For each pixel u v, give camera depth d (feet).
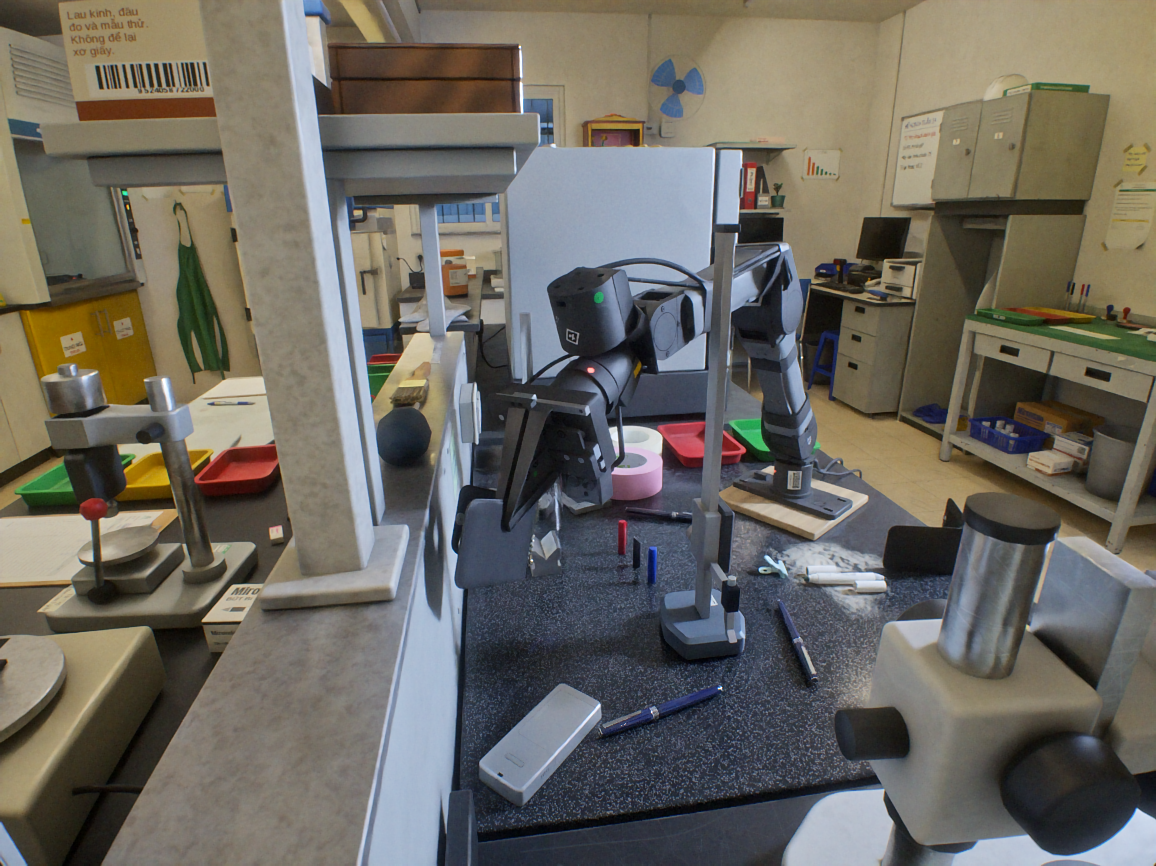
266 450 4.041
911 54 13.304
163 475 3.842
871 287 13.383
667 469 3.845
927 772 0.883
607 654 2.231
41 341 10.719
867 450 11.024
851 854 1.380
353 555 1.222
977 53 11.483
